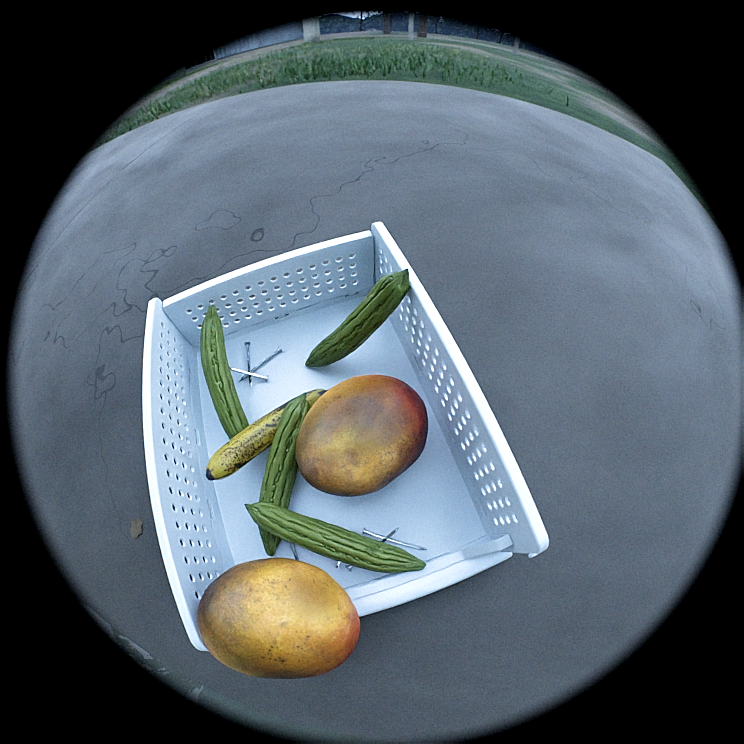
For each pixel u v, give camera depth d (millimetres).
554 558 333
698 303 536
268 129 920
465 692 256
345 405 295
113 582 302
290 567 237
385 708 249
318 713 242
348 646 209
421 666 279
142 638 267
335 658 197
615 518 348
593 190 725
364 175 693
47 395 442
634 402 424
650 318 503
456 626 303
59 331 520
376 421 288
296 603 203
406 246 566
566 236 599
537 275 538
